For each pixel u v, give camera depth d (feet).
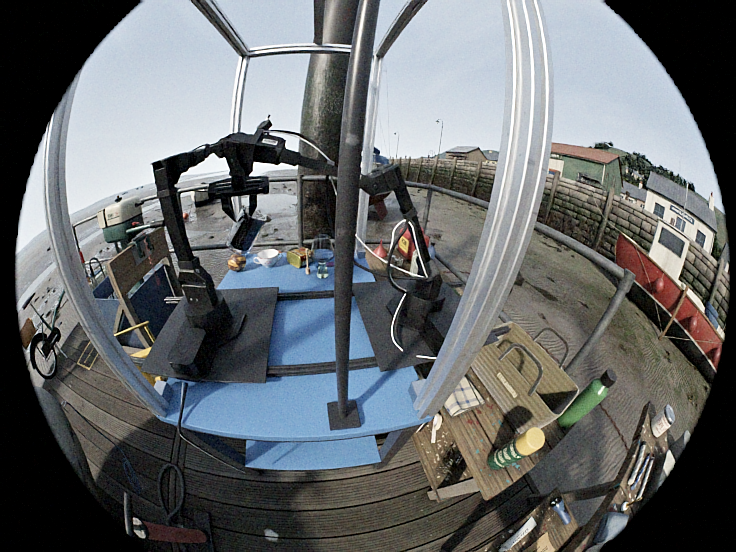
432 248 4.462
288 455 1.838
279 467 1.662
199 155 0.975
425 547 1.058
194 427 0.812
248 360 1.330
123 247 2.420
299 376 1.392
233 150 0.981
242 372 1.225
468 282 0.777
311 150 4.556
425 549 1.025
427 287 1.864
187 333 1.193
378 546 1.123
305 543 1.040
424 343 1.713
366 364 1.506
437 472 1.965
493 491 0.945
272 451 1.830
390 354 1.583
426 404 1.081
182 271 1.193
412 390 1.304
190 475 1.346
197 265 1.248
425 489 1.985
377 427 1.113
